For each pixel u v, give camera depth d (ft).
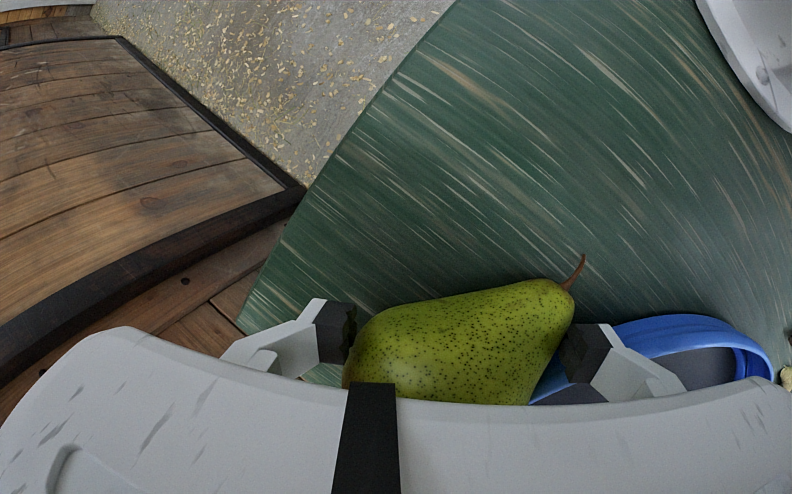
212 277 1.616
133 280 1.077
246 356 0.228
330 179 0.455
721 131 0.248
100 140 1.408
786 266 0.252
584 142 0.327
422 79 0.357
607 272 0.380
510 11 0.286
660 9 0.213
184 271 1.517
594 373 0.280
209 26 2.208
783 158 0.208
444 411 0.169
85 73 1.622
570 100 0.312
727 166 0.261
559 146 0.340
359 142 0.418
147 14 2.329
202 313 1.484
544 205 0.375
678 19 0.208
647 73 0.262
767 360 0.220
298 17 1.981
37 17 1.515
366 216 0.462
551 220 0.380
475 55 0.325
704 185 0.285
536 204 0.378
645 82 0.268
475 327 0.323
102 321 1.005
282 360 0.267
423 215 0.433
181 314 1.360
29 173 0.889
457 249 0.438
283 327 0.278
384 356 0.303
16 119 0.887
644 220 0.336
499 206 0.395
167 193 1.559
